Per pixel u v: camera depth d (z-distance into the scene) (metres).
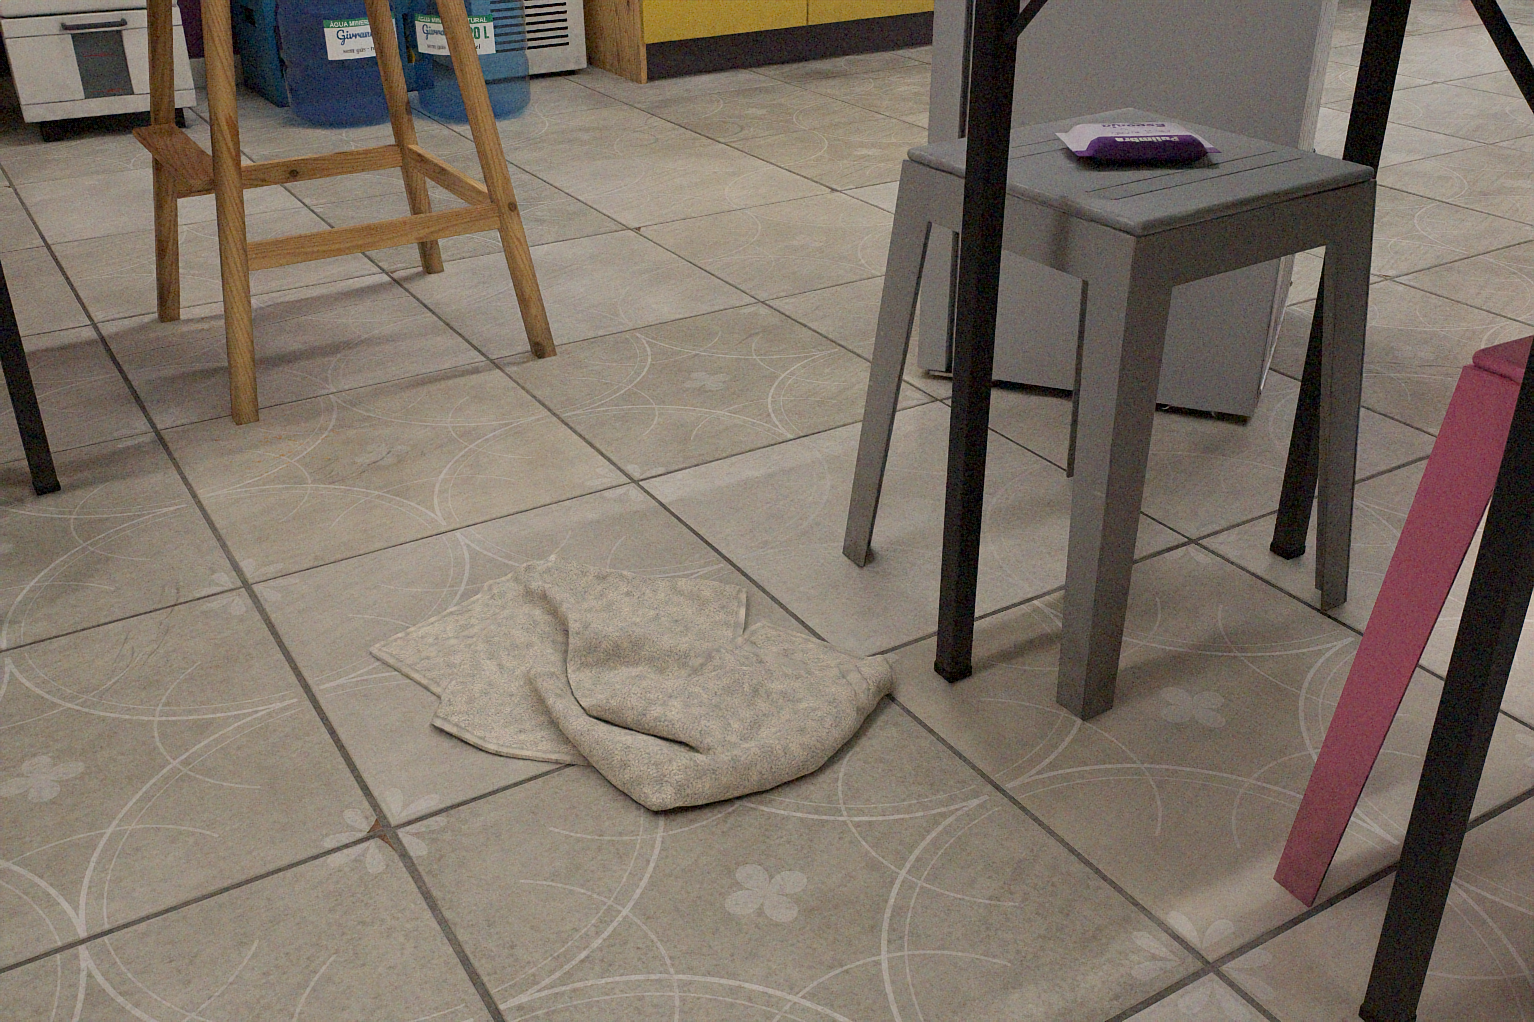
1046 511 1.688
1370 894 1.129
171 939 1.094
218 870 1.161
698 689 1.286
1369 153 1.382
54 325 2.245
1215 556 1.595
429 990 1.048
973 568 1.334
